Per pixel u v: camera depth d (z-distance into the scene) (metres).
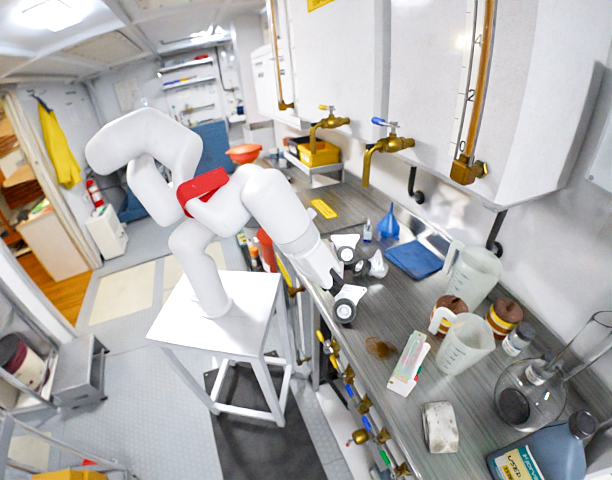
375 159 1.005
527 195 0.316
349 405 0.974
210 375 1.477
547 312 0.470
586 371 0.363
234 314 0.822
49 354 1.414
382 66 0.430
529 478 0.244
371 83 0.469
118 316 1.904
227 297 0.867
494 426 0.397
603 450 0.261
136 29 1.185
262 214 0.373
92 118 2.790
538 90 0.195
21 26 0.567
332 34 0.509
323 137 1.373
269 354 1.558
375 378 0.529
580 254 0.365
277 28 1.366
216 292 0.778
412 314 0.643
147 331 1.771
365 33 0.412
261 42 1.684
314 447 1.126
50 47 0.933
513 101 0.226
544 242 0.447
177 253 0.649
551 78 0.188
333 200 1.131
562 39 0.154
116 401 1.361
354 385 0.874
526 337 0.446
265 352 1.574
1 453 0.401
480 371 0.493
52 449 1.092
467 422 0.419
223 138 3.544
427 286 0.708
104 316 1.916
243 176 0.409
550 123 0.235
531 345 0.507
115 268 2.413
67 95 2.110
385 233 0.895
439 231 0.793
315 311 0.849
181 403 1.352
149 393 1.403
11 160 1.546
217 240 2.558
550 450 0.220
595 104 0.244
